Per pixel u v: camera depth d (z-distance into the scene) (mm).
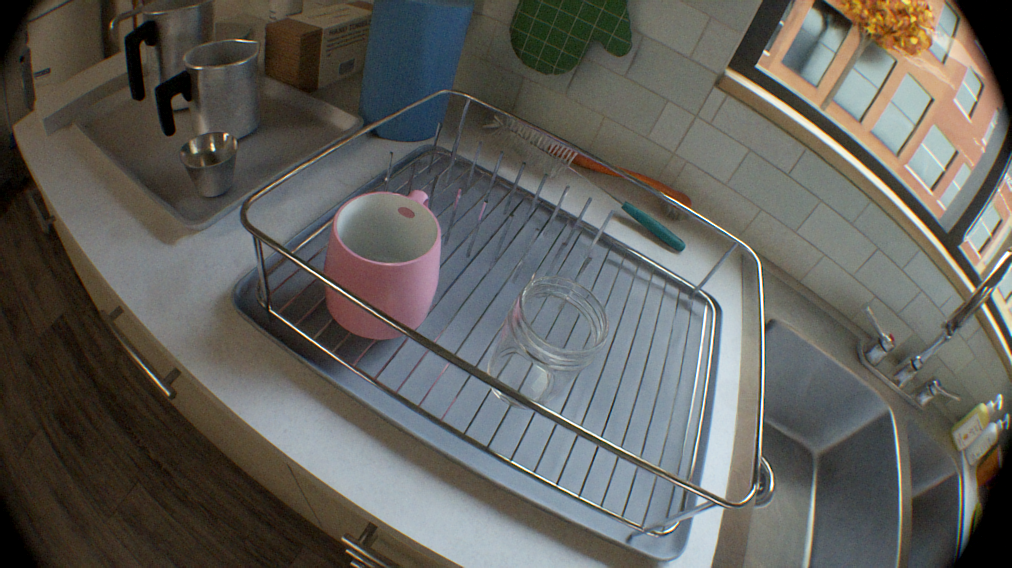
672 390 417
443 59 505
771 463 627
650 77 584
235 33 695
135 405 978
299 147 514
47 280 1066
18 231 1104
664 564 296
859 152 545
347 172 507
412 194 352
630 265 531
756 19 515
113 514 748
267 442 293
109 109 463
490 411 352
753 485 239
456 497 300
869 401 548
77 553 601
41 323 963
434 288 336
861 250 562
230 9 827
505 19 620
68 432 816
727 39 494
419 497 292
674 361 445
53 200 339
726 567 299
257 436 301
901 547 328
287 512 965
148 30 382
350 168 514
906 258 518
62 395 872
